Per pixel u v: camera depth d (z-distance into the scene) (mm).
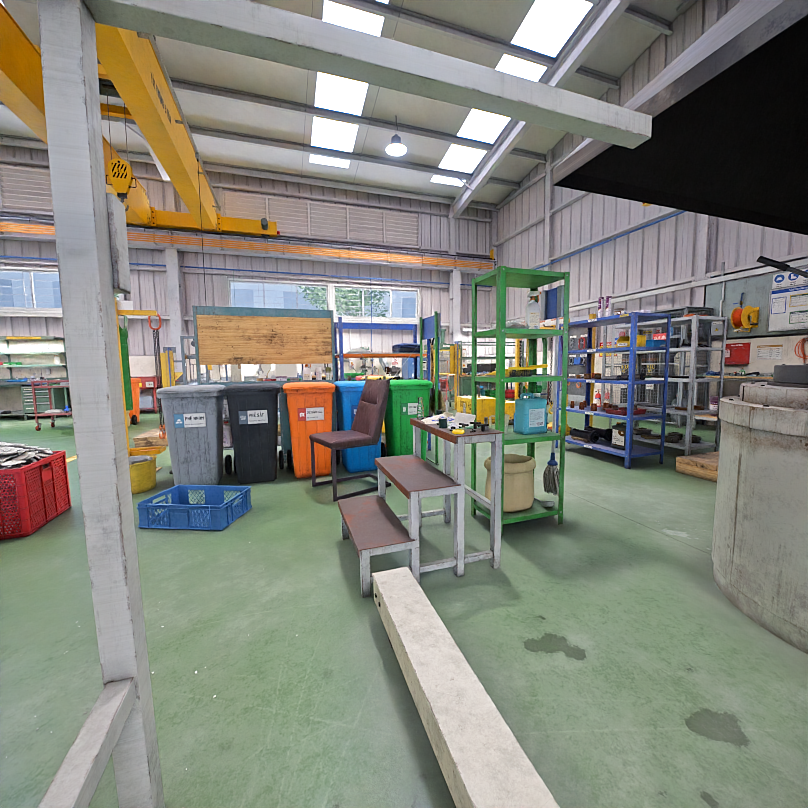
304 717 1083
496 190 11109
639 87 7107
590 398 4878
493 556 1873
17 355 8340
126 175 5660
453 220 11561
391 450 3896
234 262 9807
